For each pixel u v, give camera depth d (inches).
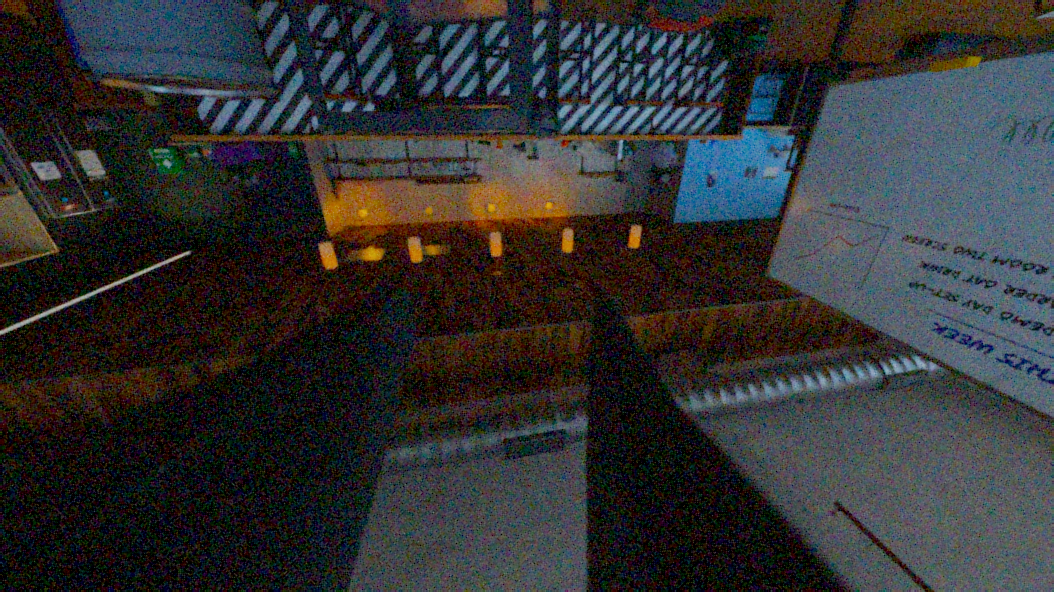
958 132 44.66
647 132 159.58
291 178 201.17
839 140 60.28
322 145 219.07
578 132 153.27
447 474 95.66
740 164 245.15
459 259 178.94
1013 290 40.36
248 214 201.81
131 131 175.19
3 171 121.63
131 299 134.66
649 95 152.74
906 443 105.08
